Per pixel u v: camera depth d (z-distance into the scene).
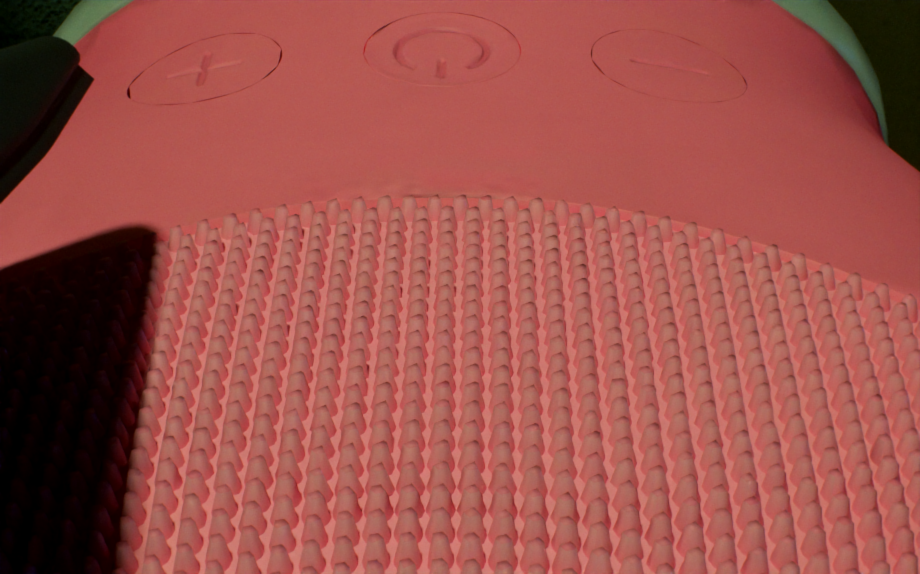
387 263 0.096
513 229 0.101
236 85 0.116
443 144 0.108
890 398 0.091
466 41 0.119
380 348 0.091
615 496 0.083
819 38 0.134
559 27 0.121
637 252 0.099
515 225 0.101
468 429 0.085
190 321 0.093
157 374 0.089
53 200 0.107
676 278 0.097
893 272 0.101
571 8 0.123
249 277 0.097
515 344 0.092
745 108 0.115
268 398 0.087
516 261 0.098
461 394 0.089
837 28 0.137
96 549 0.082
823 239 0.102
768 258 0.099
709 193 0.105
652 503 0.083
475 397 0.087
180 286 0.096
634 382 0.090
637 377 0.089
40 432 0.088
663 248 0.100
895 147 1.365
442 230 0.100
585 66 0.117
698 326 0.093
